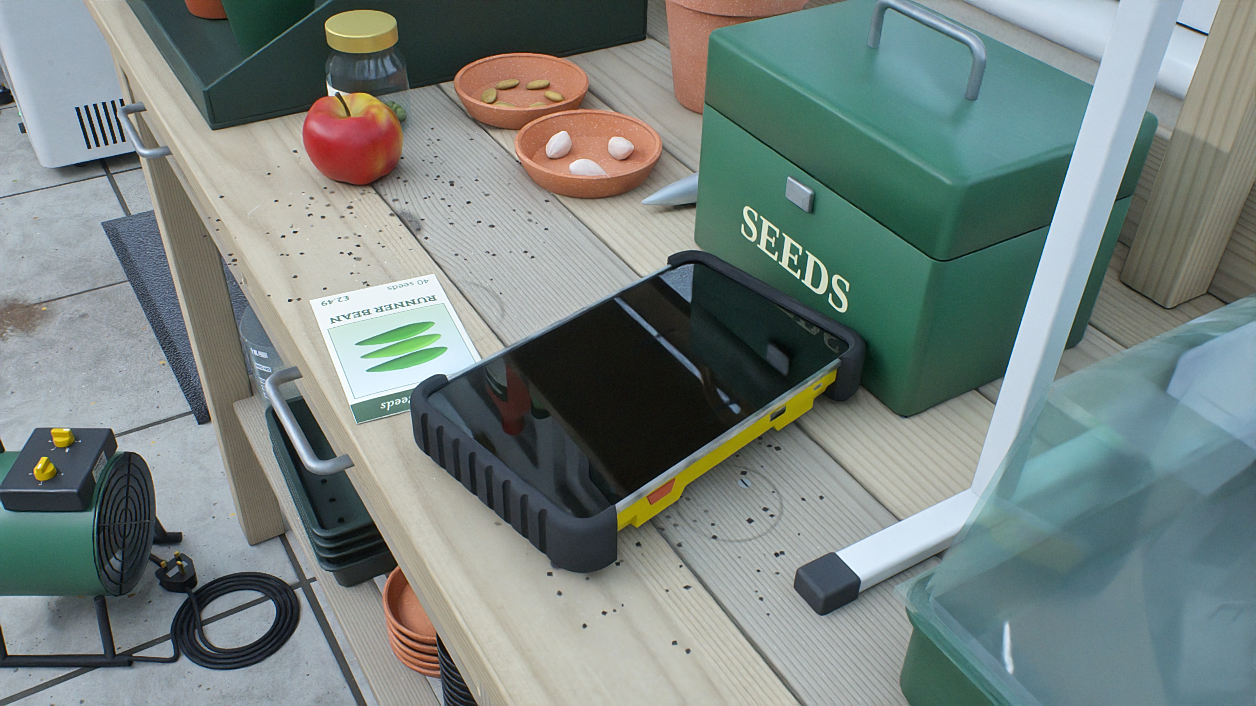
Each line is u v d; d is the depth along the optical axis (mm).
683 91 916
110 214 2394
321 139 776
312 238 752
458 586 518
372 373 636
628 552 538
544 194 807
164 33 930
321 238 752
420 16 908
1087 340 685
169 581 1573
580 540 498
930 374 607
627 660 488
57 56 2338
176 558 1593
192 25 1018
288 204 786
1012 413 518
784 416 591
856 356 604
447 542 540
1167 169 680
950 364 612
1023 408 511
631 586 521
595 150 852
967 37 589
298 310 686
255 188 802
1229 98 634
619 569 529
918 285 572
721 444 551
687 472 543
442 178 822
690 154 862
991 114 587
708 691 477
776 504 566
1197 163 662
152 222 2357
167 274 2205
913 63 637
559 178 787
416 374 637
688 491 572
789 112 622
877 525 557
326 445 1362
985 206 548
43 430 1451
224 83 854
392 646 1170
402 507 557
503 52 966
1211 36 632
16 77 2326
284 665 1501
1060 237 463
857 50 650
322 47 879
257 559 1645
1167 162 679
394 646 1156
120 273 2219
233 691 1467
